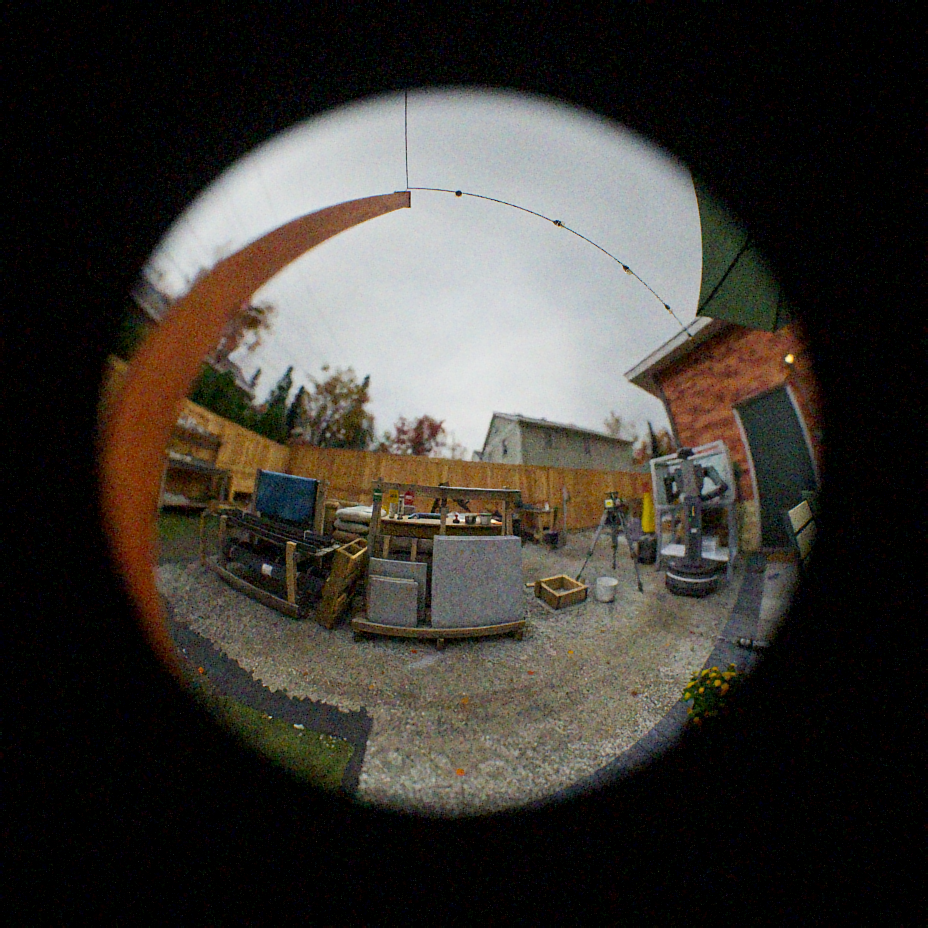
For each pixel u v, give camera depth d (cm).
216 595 37.0
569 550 268.5
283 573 73.9
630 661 34.3
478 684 44.9
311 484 114.6
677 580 68.7
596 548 253.8
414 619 77.8
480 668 55.6
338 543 126.4
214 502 73.9
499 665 56.9
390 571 95.8
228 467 194.3
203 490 134.9
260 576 83.1
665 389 197.4
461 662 60.0
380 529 129.6
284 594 78.7
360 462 429.4
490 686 43.3
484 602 88.0
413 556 106.3
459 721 25.3
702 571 51.5
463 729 21.7
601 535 375.4
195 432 112.9
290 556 74.0
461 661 60.8
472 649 70.8
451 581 92.3
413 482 437.4
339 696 26.2
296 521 104.0
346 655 50.5
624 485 537.7
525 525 447.1
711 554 63.8
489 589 92.3
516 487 472.4
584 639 63.9
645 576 113.8
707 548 70.1
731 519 50.4
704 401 126.9
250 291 12.0
